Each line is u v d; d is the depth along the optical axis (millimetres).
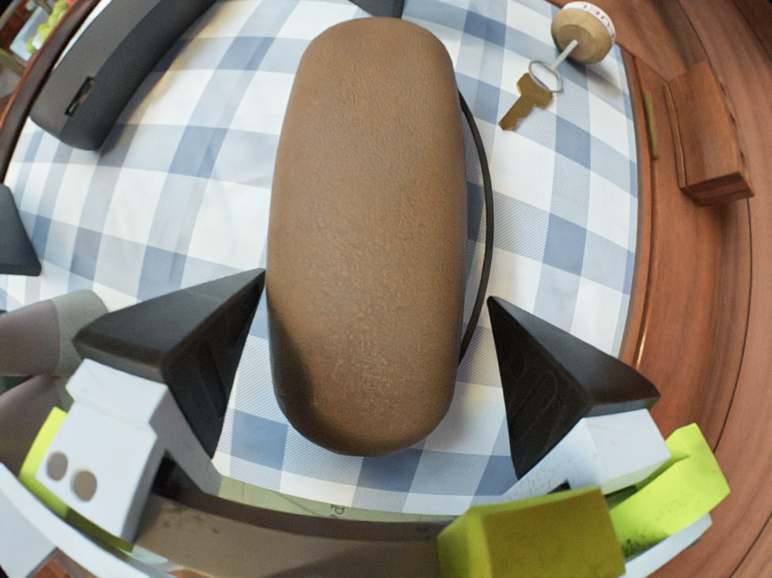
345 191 77
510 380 79
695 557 84
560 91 127
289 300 79
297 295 79
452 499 126
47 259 97
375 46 79
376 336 78
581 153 132
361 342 78
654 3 162
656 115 147
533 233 128
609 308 134
